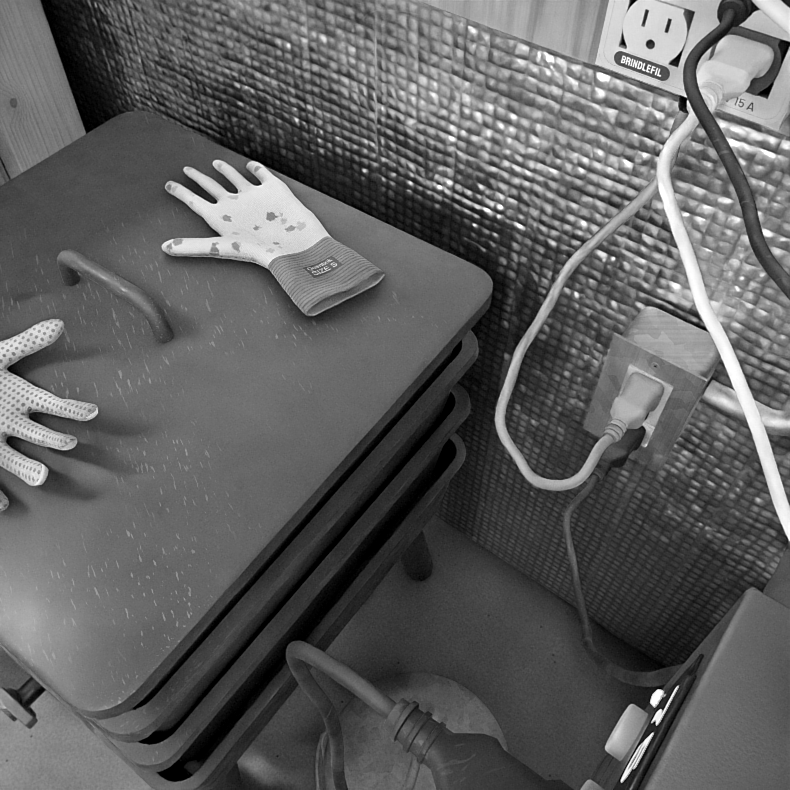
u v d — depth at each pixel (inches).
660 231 21.58
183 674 19.86
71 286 23.67
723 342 13.46
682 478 27.55
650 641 36.09
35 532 18.82
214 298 23.40
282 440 20.59
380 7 22.67
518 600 39.25
